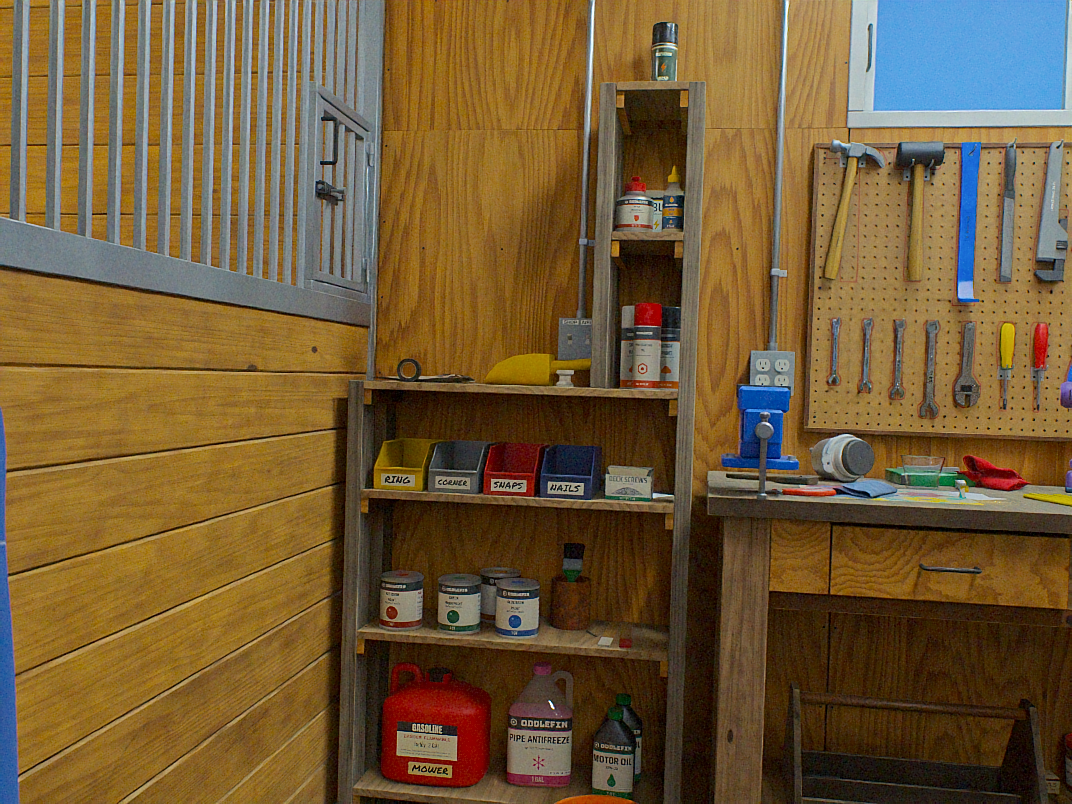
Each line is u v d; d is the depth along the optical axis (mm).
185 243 1780
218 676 1934
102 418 1528
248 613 2052
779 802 2310
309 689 2397
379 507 2566
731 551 2055
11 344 1318
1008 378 2479
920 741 2554
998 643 2520
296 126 2776
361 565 2503
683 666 2363
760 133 2585
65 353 1431
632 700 2665
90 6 1481
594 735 2470
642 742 2663
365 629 2495
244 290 1964
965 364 2482
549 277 2676
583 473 2644
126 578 1608
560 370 2434
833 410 2546
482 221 2701
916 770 2381
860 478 2525
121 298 1564
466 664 2732
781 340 2587
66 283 1428
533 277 2683
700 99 2331
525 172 2680
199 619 1849
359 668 2516
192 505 1808
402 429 2747
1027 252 2468
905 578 2004
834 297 2540
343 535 2607
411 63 2722
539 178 2675
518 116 2680
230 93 1921
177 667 1776
